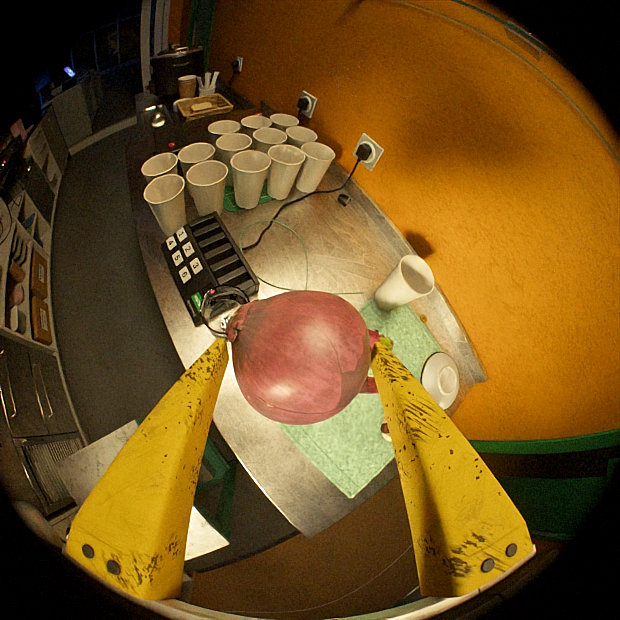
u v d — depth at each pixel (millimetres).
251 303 110
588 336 226
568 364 283
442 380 498
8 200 510
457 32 147
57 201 1224
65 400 766
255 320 100
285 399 90
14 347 466
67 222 1232
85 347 1036
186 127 648
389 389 89
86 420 882
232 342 106
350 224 625
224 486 695
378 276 585
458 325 549
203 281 431
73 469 282
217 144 461
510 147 251
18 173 520
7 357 393
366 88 423
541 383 363
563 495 239
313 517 348
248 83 775
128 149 554
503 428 503
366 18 246
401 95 369
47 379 674
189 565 684
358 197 655
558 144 157
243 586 692
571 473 236
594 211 150
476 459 51
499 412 511
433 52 227
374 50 318
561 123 124
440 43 197
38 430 432
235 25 531
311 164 523
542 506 319
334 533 1010
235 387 416
